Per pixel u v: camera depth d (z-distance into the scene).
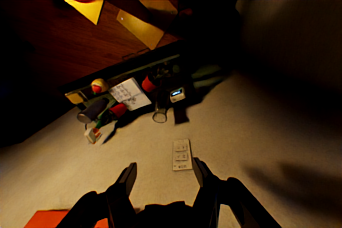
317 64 0.387
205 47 1.220
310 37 0.387
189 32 1.047
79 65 1.407
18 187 0.508
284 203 0.217
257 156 0.301
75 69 1.444
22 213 0.387
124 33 1.166
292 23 0.434
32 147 0.839
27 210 0.391
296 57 0.451
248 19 0.675
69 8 1.053
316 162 0.252
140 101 0.615
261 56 0.646
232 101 0.532
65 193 0.399
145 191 0.318
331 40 0.337
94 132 0.536
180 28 1.119
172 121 0.551
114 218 0.061
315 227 0.185
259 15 0.584
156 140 0.476
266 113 0.409
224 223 0.220
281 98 0.447
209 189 0.084
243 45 0.796
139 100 0.612
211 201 0.069
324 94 0.389
